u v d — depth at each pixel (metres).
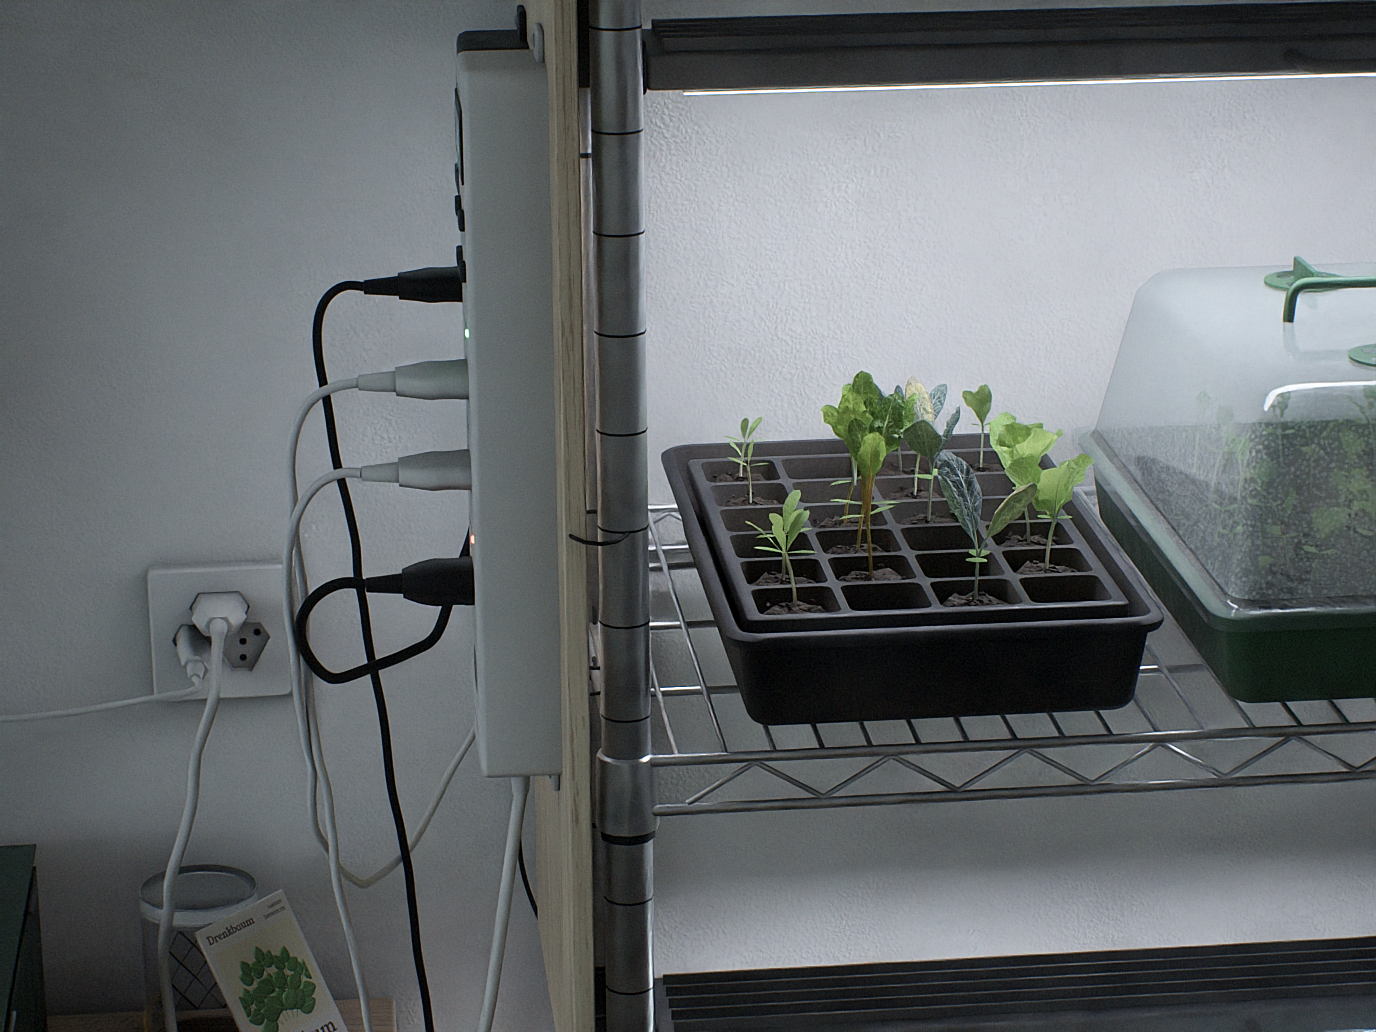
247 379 2.180
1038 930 2.351
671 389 2.212
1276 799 2.342
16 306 2.151
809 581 1.895
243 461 2.195
